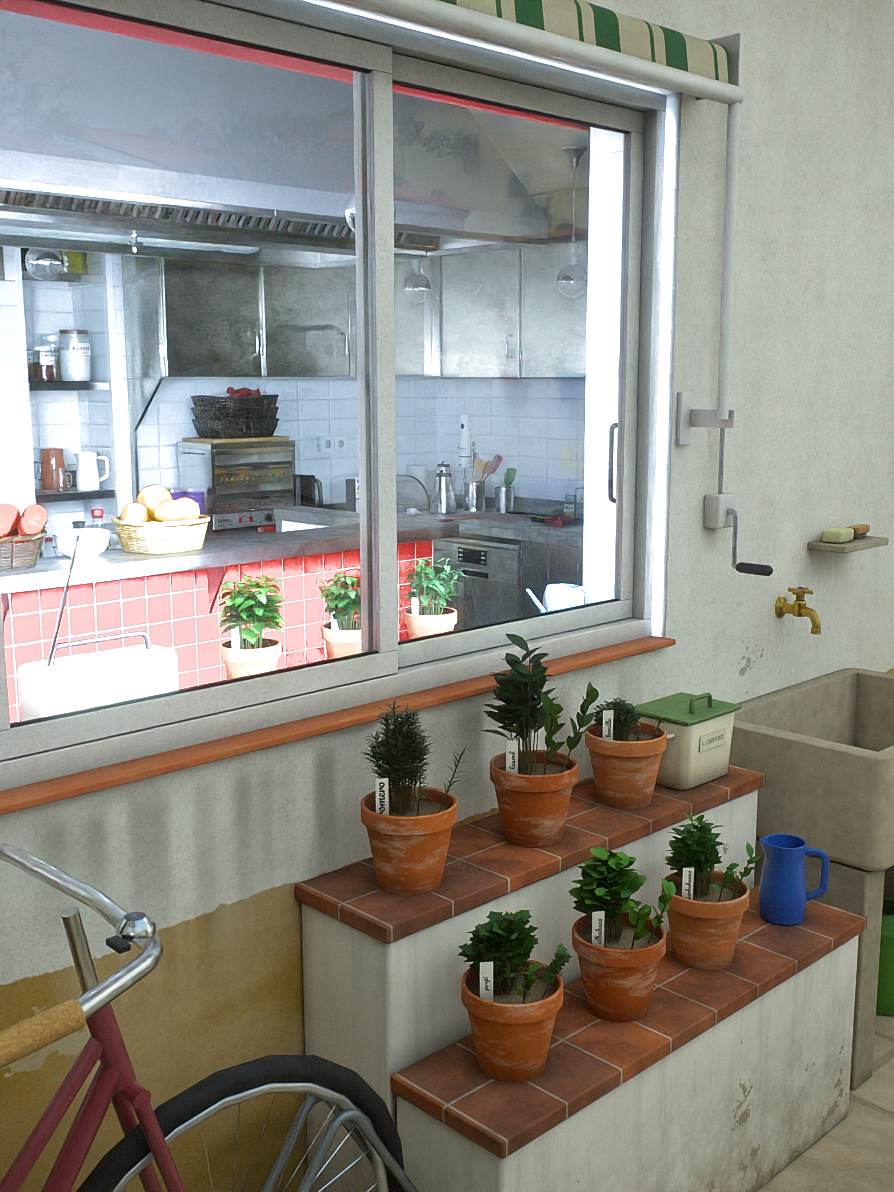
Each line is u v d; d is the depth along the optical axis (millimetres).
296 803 2167
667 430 2804
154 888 1986
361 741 2254
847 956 2622
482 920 2183
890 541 3617
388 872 2127
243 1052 2156
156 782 1960
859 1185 2495
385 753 2122
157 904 1994
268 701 2157
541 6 2201
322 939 2158
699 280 2800
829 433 3290
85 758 1909
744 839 2772
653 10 2574
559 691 2632
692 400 2838
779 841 2659
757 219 2934
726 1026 2306
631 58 2347
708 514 2912
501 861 2281
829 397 3267
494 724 2501
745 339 2960
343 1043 2151
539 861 2281
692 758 2656
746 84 2834
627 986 2187
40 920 1852
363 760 2264
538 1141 1945
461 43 2264
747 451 3022
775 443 3106
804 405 3182
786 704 3195
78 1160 1523
